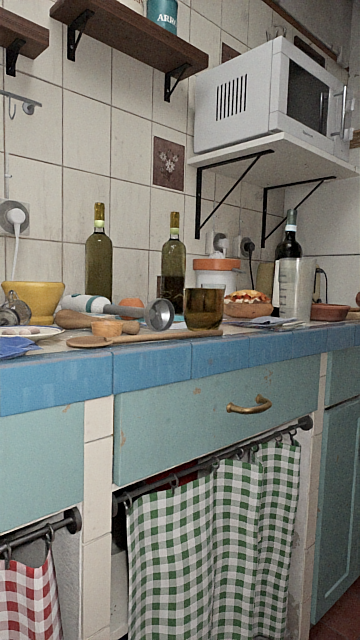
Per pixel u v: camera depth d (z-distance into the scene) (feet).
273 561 3.241
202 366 2.212
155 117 4.266
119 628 2.281
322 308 3.618
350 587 4.356
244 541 2.827
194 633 2.455
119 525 2.855
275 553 3.231
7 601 1.748
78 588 1.933
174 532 2.375
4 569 1.728
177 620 2.399
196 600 2.466
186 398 2.220
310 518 3.423
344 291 5.208
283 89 3.754
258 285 5.363
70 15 3.381
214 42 4.745
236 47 5.008
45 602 1.718
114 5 3.351
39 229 3.526
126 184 4.094
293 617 3.533
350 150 5.074
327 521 3.577
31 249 3.494
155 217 4.386
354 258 5.096
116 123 3.953
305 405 3.123
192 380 2.239
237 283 5.438
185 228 4.701
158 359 1.990
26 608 1.725
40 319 2.687
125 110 4.011
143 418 2.023
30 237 3.479
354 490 3.939
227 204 5.165
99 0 3.257
